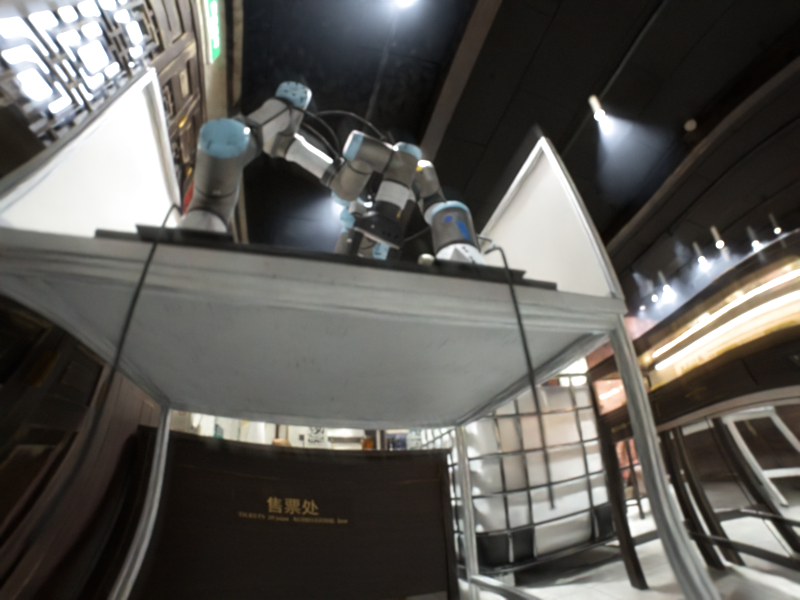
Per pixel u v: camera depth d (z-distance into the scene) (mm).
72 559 859
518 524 1522
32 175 449
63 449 785
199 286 459
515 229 1179
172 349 703
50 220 500
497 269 628
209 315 581
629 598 1048
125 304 535
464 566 1533
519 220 1158
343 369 818
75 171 541
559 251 940
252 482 1217
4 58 584
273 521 1152
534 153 1054
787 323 851
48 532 763
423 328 662
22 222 456
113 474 985
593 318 658
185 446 1195
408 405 1122
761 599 1058
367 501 1313
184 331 630
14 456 667
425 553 1234
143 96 718
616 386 4920
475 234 822
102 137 599
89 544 910
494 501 1587
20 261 383
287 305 508
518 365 877
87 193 582
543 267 1007
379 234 744
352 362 783
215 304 552
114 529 953
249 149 570
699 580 406
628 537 1200
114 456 992
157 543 972
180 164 1470
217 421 2647
